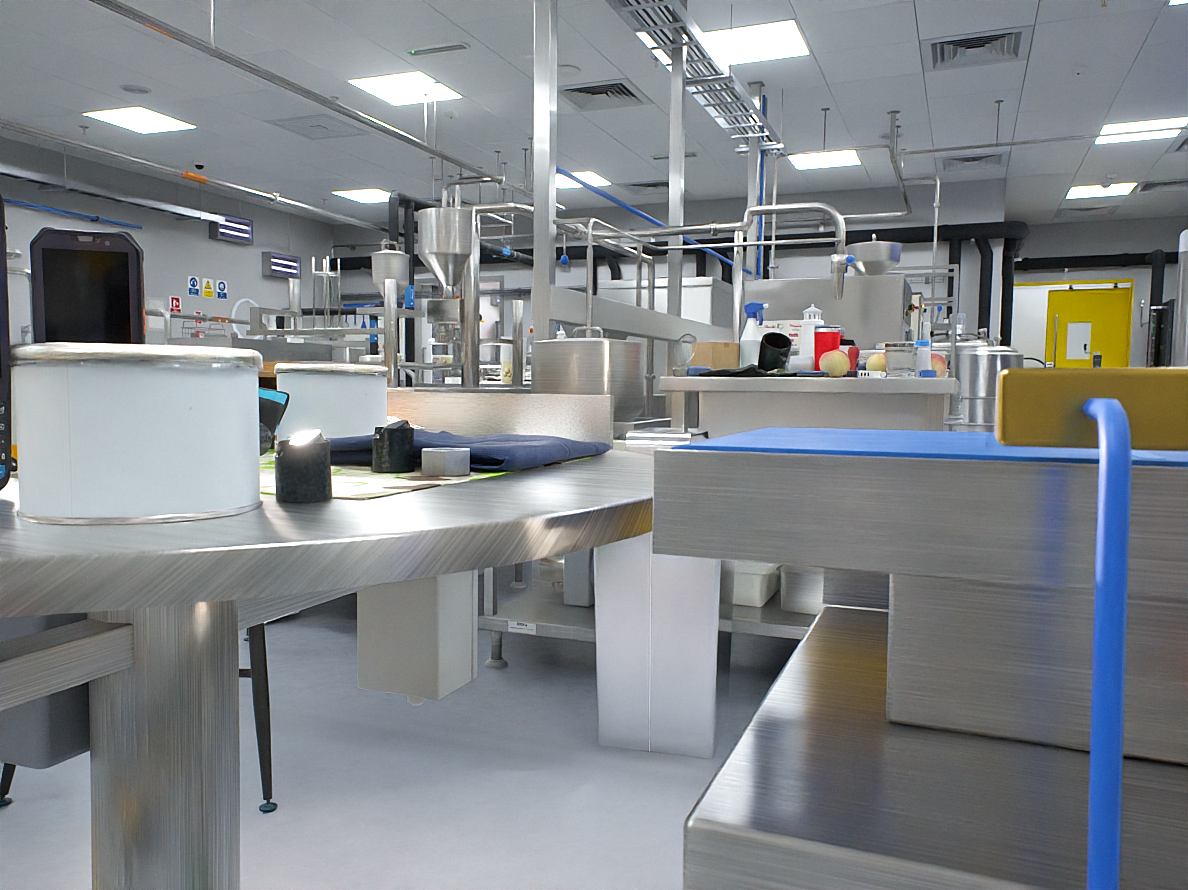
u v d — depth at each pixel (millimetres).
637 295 4294
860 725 431
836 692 476
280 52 5792
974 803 353
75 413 386
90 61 6037
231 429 418
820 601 2596
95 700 656
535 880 1624
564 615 2821
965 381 8083
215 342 5708
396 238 6709
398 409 1062
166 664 647
